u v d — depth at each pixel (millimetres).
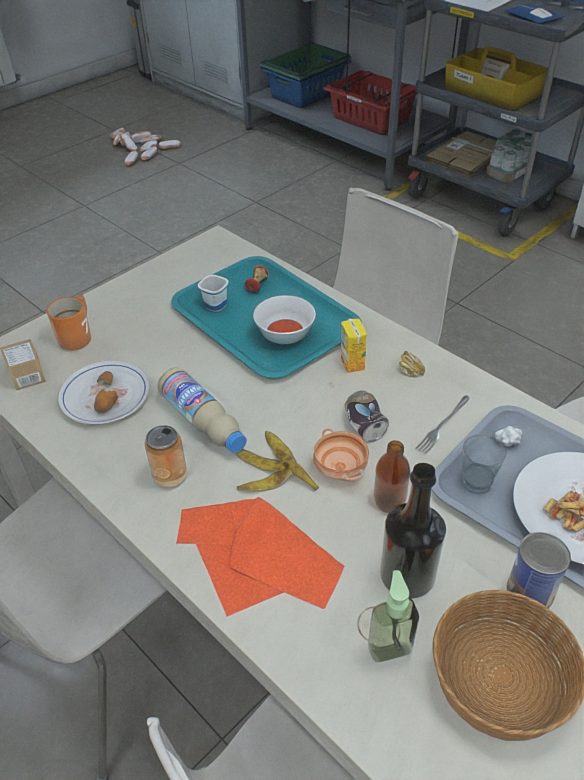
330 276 3115
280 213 3497
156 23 4341
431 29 3621
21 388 1565
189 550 1263
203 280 1723
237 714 1792
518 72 3057
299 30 4162
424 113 3823
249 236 3356
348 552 1254
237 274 1845
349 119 3732
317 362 1609
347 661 1114
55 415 1507
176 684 1849
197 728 1771
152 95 4541
